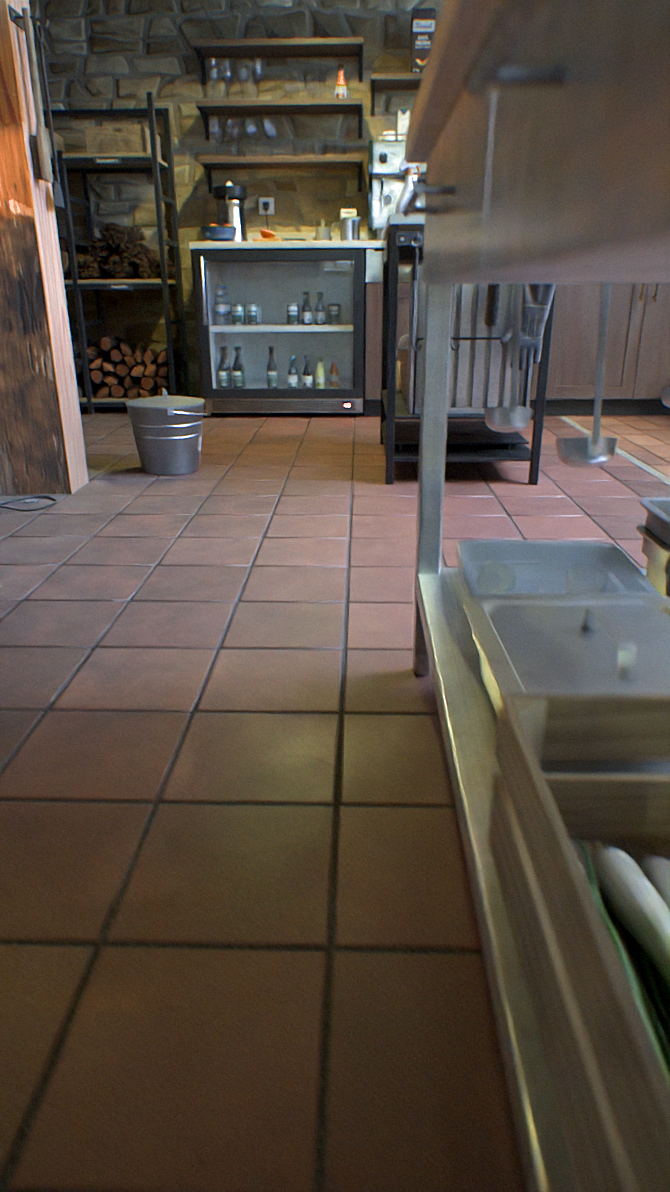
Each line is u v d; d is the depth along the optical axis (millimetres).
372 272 4119
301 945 836
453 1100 672
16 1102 672
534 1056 493
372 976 795
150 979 792
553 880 470
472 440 2968
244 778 1122
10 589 1852
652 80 255
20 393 2617
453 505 2566
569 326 4195
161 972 801
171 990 780
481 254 614
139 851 979
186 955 821
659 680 764
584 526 2327
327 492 2744
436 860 957
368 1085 685
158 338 4817
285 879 927
